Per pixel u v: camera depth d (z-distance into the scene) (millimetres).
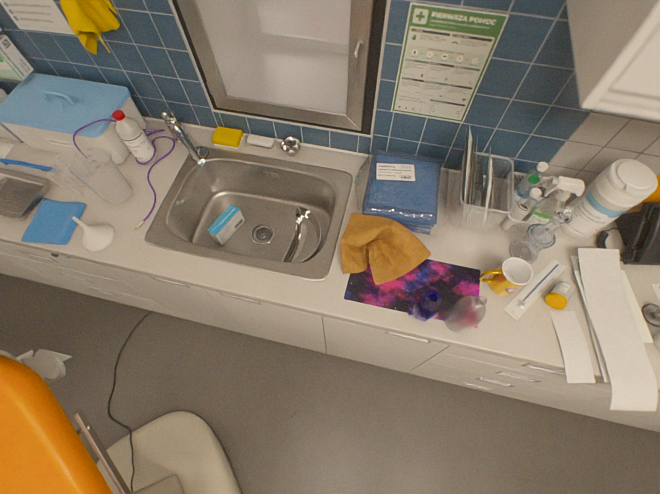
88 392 1684
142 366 1737
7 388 723
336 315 943
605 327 895
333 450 1565
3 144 1230
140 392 1682
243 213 1305
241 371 1722
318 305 955
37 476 725
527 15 707
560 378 1055
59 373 971
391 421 1615
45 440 735
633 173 842
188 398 1668
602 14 515
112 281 1340
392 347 1211
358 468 1532
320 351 1646
